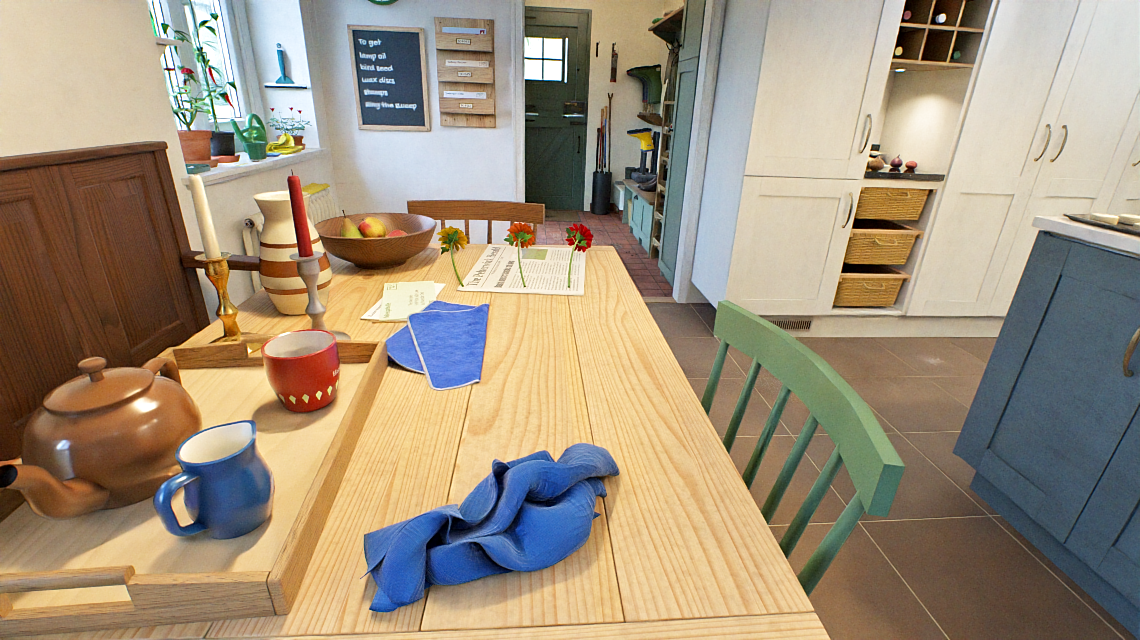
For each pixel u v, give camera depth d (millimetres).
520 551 465
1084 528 1286
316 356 645
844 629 1226
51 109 1133
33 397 1054
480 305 1042
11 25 1036
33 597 411
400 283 1167
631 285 1235
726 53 2627
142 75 1407
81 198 1175
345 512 528
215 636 400
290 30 2401
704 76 2752
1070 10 2237
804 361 664
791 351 691
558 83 5453
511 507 477
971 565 1415
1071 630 1234
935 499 1661
